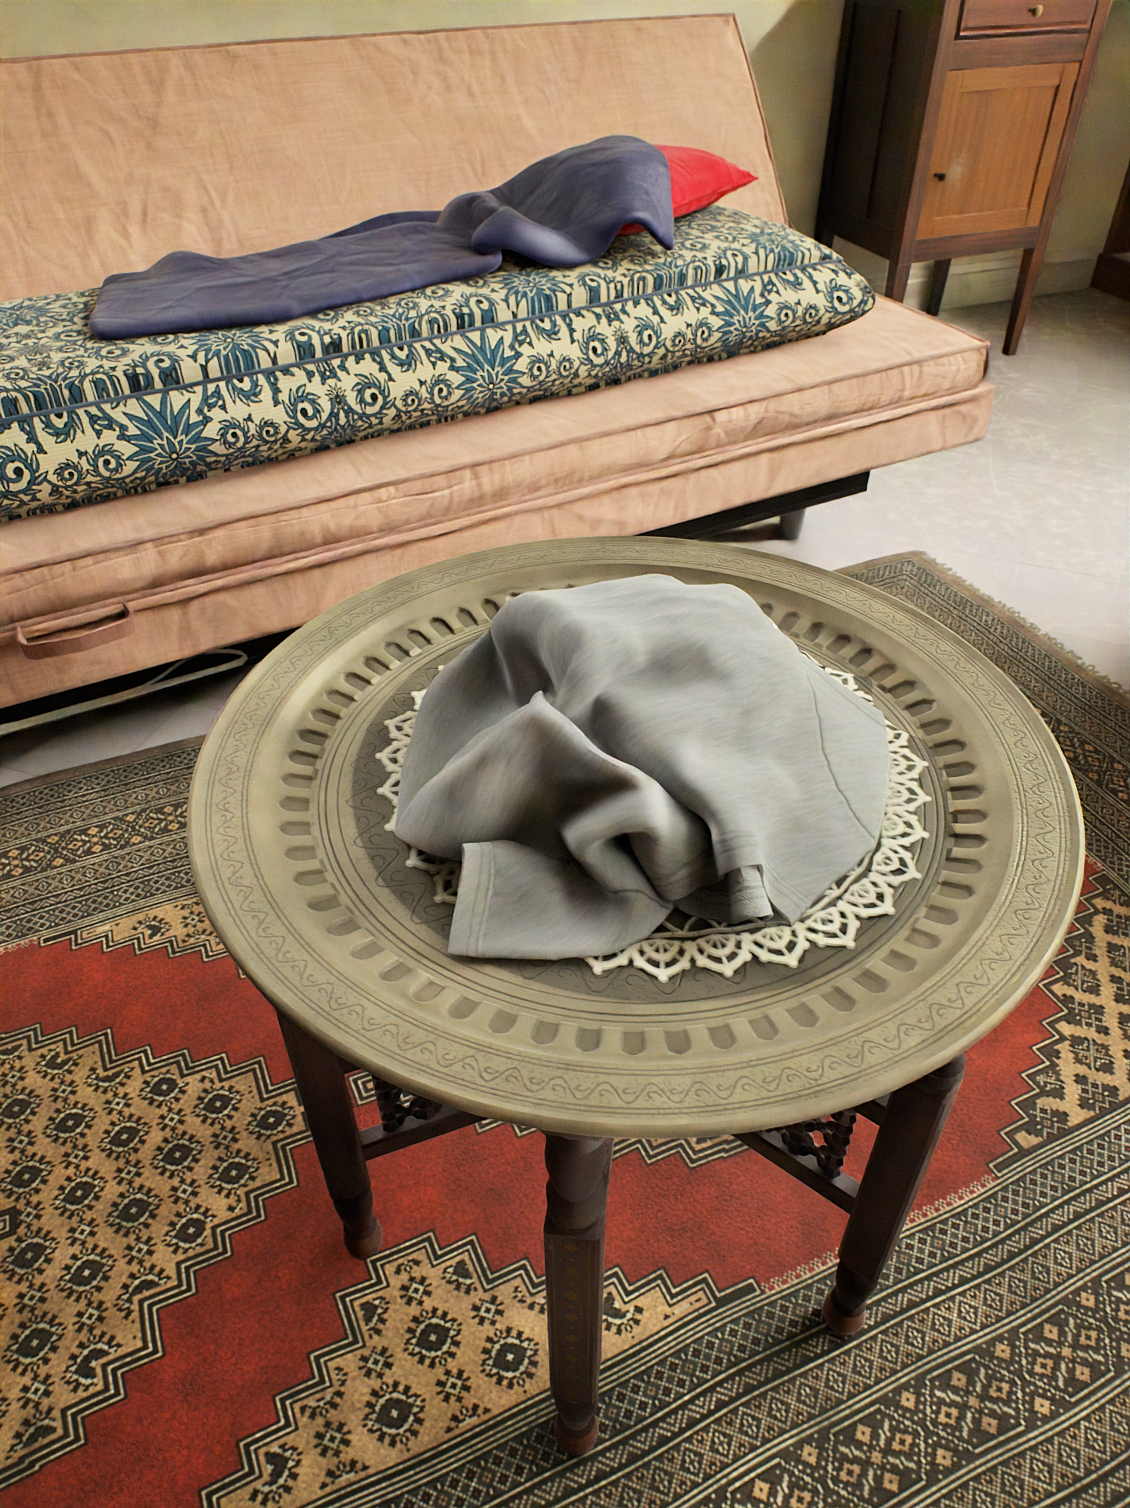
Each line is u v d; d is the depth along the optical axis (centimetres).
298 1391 85.4
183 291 128.4
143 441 116.3
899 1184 72.3
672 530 166.4
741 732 64.3
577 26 180.7
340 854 65.1
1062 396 243.1
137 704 156.0
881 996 55.8
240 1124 103.5
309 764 71.4
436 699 71.1
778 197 196.8
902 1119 68.5
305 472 129.5
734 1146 101.5
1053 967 117.6
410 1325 89.2
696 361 153.5
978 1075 107.3
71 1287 91.7
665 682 65.1
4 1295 91.2
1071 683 157.9
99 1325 89.3
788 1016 55.4
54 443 112.9
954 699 74.5
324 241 142.9
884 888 62.5
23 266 148.3
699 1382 85.8
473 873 59.8
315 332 124.7
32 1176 99.5
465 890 59.4
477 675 73.1
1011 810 65.4
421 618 83.7
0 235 147.6
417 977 57.4
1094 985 115.7
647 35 185.0
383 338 127.8
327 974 55.7
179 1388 85.6
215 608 127.9
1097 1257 93.3
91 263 151.9
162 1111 104.6
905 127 225.1
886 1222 75.5
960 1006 54.0
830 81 243.7
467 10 209.8
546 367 136.1
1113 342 269.9
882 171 235.0
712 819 59.0
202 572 124.3
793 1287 91.5
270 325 125.0
